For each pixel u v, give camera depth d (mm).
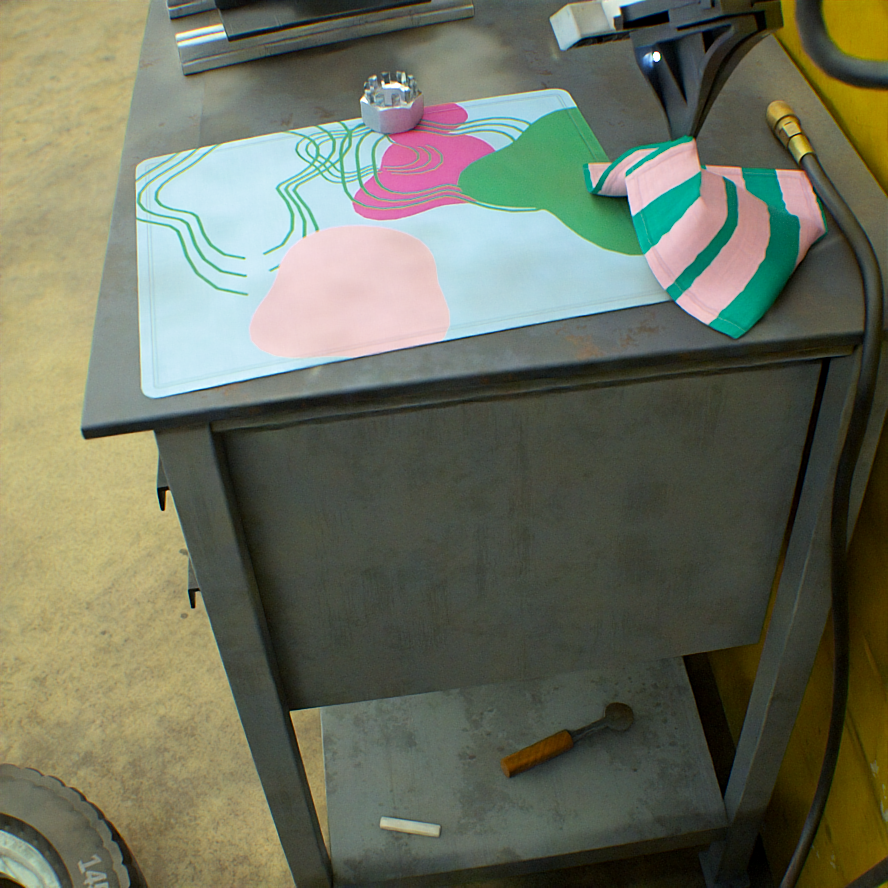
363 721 1454
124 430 756
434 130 960
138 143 979
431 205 888
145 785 1587
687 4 706
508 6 1117
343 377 768
